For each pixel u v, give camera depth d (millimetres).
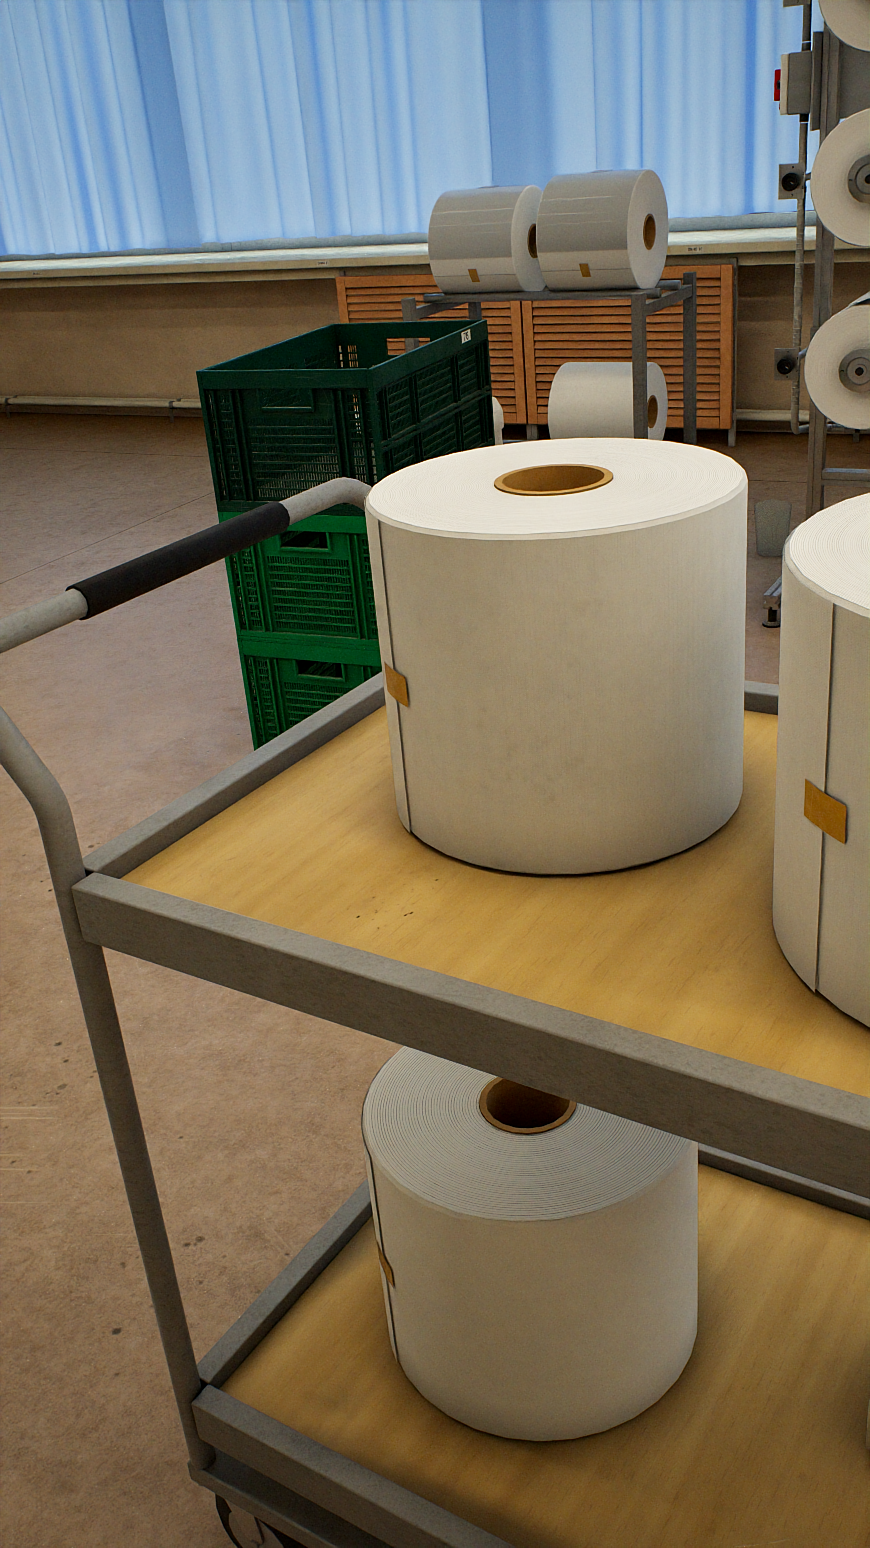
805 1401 1219
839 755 760
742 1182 1468
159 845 1086
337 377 2650
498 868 1008
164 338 6983
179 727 3378
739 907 941
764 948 894
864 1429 1189
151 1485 1481
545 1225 1090
